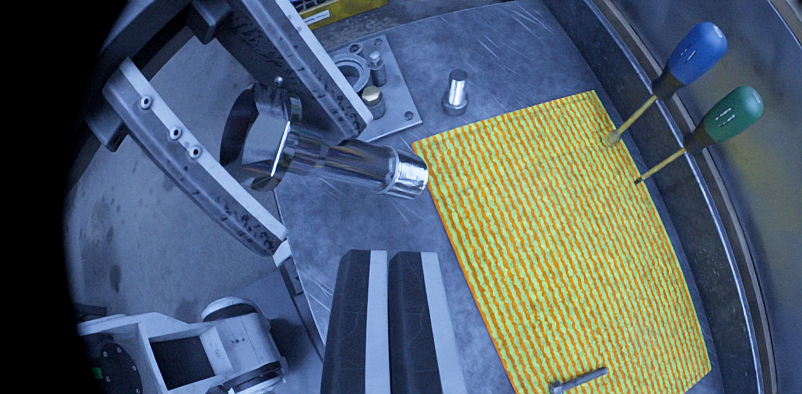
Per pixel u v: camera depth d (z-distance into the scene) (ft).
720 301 1.200
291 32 0.234
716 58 0.692
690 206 1.248
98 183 3.862
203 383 1.348
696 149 0.899
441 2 5.126
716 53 0.670
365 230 1.269
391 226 1.281
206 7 0.190
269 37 0.226
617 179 1.394
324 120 0.299
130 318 1.108
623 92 1.385
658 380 1.223
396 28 1.481
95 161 3.930
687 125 1.220
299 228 1.246
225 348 1.648
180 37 0.225
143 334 1.146
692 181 1.191
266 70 0.268
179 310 3.698
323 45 4.757
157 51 0.197
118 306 3.510
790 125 0.755
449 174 1.329
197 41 4.644
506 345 1.212
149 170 4.057
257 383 1.807
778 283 0.982
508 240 1.295
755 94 0.629
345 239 1.255
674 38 1.110
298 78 0.259
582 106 1.455
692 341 1.271
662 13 1.097
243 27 0.225
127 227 3.813
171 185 4.057
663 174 1.348
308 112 0.299
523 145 1.384
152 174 4.051
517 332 1.225
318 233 1.250
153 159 0.199
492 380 1.193
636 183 1.286
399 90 1.376
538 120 1.416
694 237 1.277
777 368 1.008
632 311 1.278
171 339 1.407
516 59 1.494
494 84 1.451
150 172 4.053
